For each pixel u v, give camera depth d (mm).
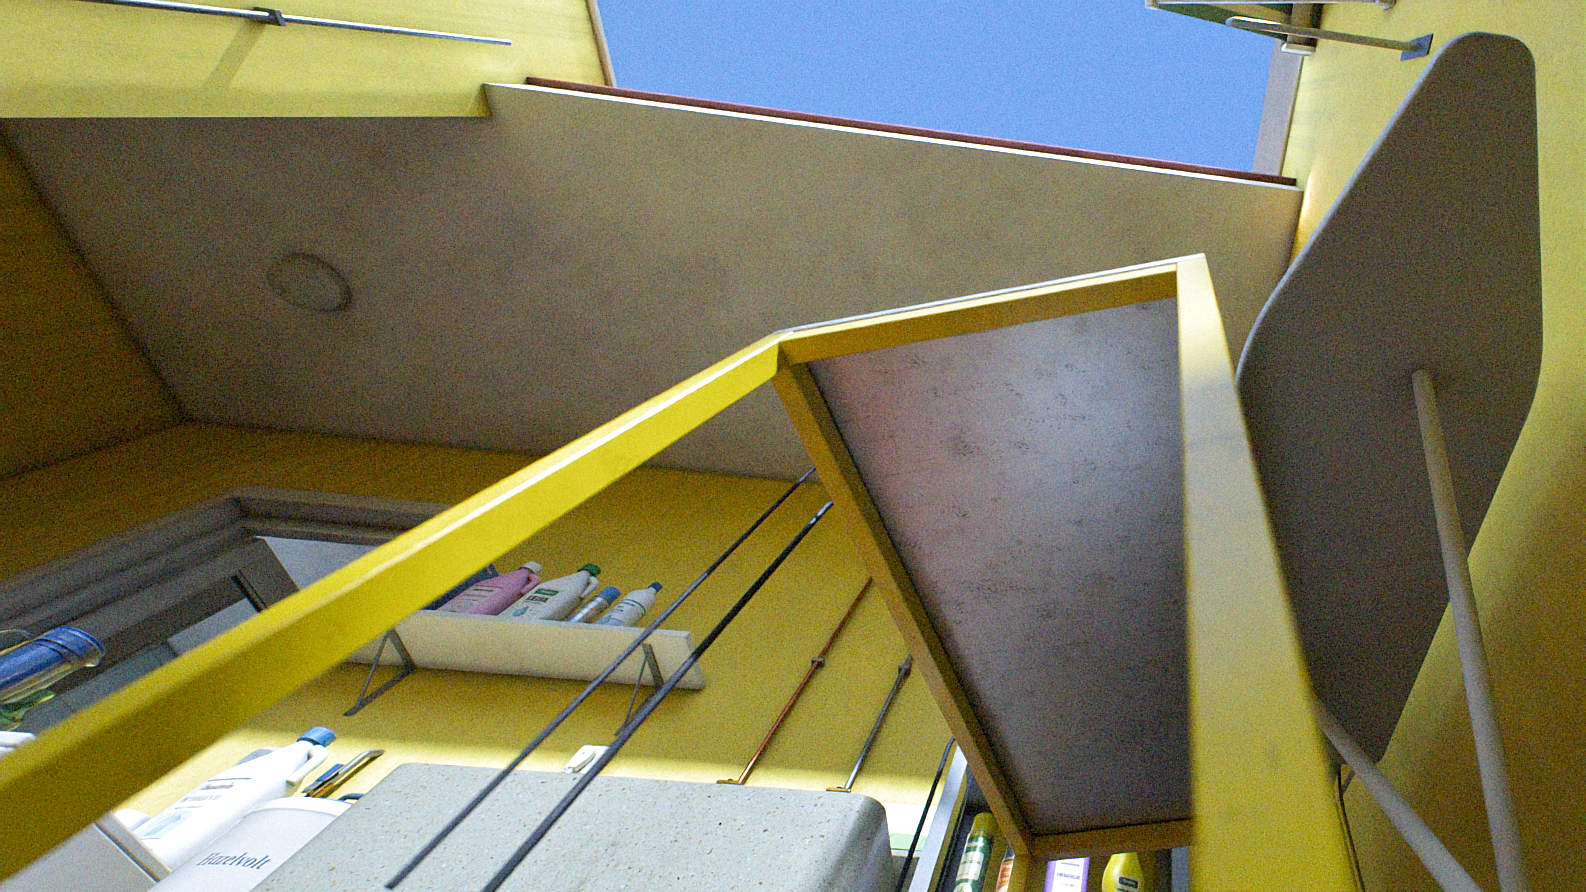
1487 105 585
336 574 291
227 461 2396
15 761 205
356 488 2350
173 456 2384
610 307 2382
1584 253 727
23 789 199
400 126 2101
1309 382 710
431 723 1606
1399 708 953
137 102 1368
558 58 2288
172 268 2308
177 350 2451
